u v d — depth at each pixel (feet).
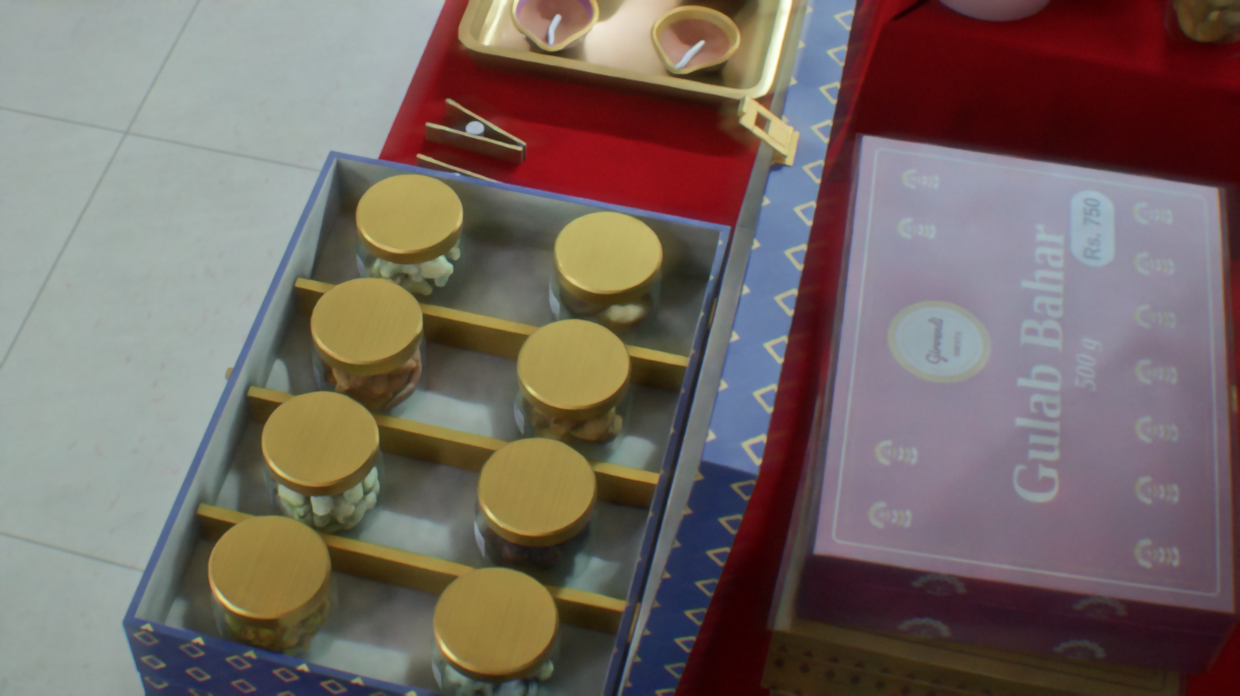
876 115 4.479
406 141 4.722
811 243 4.478
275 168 7.935
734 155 4.676
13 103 8.218
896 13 4.344
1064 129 4.357
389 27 8.515
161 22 8.559
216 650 3.275
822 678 3.366
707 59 4.866
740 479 2.512
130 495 6.829
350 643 3.453
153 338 7.326
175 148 8.020
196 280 7.524
